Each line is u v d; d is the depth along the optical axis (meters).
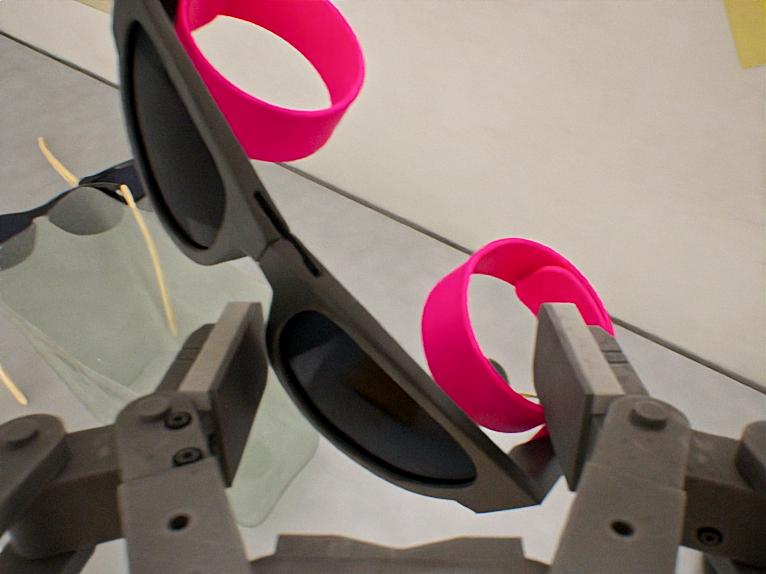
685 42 0.330
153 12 0.121
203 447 0.090
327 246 0.545
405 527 0.399
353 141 0.538
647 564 0.065
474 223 0.524
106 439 0.099
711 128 0.354
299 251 0.115
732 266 0.411
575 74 0.378
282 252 0.111
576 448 0.108
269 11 0.161
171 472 0.078
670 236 0.422
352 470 0.422
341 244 0.546
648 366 0.472
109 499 0.095
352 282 0.520
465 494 0.133
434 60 0.430
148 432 0.093
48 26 0.696
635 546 0.067
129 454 0.088
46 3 0.664
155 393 0.102
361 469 0.422
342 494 0.412
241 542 0.068
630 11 0.335
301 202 0.578
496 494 0.126
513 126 0.431
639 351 0.480
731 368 0.474
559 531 0.398
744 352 0.456
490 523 0.400
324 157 0.578
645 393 0.110
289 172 0.603
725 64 0.327
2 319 0.496
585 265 0.485
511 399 0.132
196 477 0.077
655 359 0.476
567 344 0.117
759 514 0.089
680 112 0.358
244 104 0.131
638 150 0.390
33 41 0.740
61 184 0.591
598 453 0.088
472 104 0.438
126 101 0.151
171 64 0.118
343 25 0.155
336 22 0.156
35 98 0.673
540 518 0.403
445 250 0.542
